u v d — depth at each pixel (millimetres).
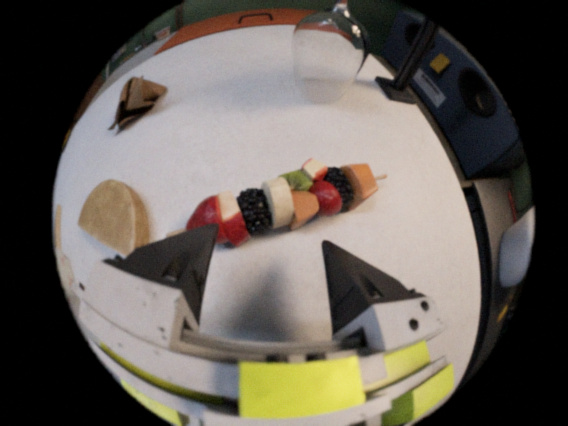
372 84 239
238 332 131
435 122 411
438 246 169
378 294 75
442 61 234
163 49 319
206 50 246
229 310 136
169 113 187
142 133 176
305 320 139
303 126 193
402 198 180
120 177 157
